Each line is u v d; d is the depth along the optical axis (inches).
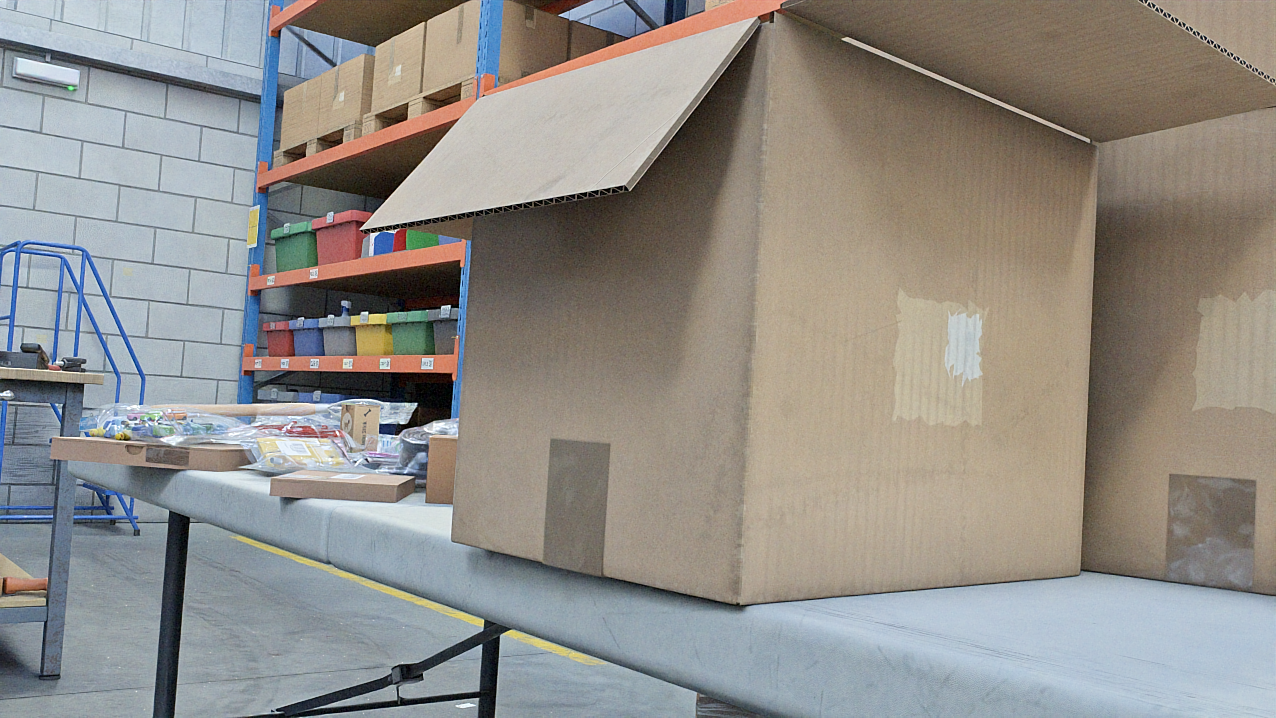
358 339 243.25
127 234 276.11
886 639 17.63
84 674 129.45
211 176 288.13
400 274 252.83
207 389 287.53
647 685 141.64
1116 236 28.85
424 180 24.56
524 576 25.31
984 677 16.01
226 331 290.39
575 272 23.78
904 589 22.87
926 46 21.84
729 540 19.97
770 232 20.19
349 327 247.65
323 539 34.07
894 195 22.58
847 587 21.66
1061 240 26.80
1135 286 28.44
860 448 21.86
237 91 289.34
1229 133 27.27
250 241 288.27
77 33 269.39
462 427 26.41
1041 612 21.26
